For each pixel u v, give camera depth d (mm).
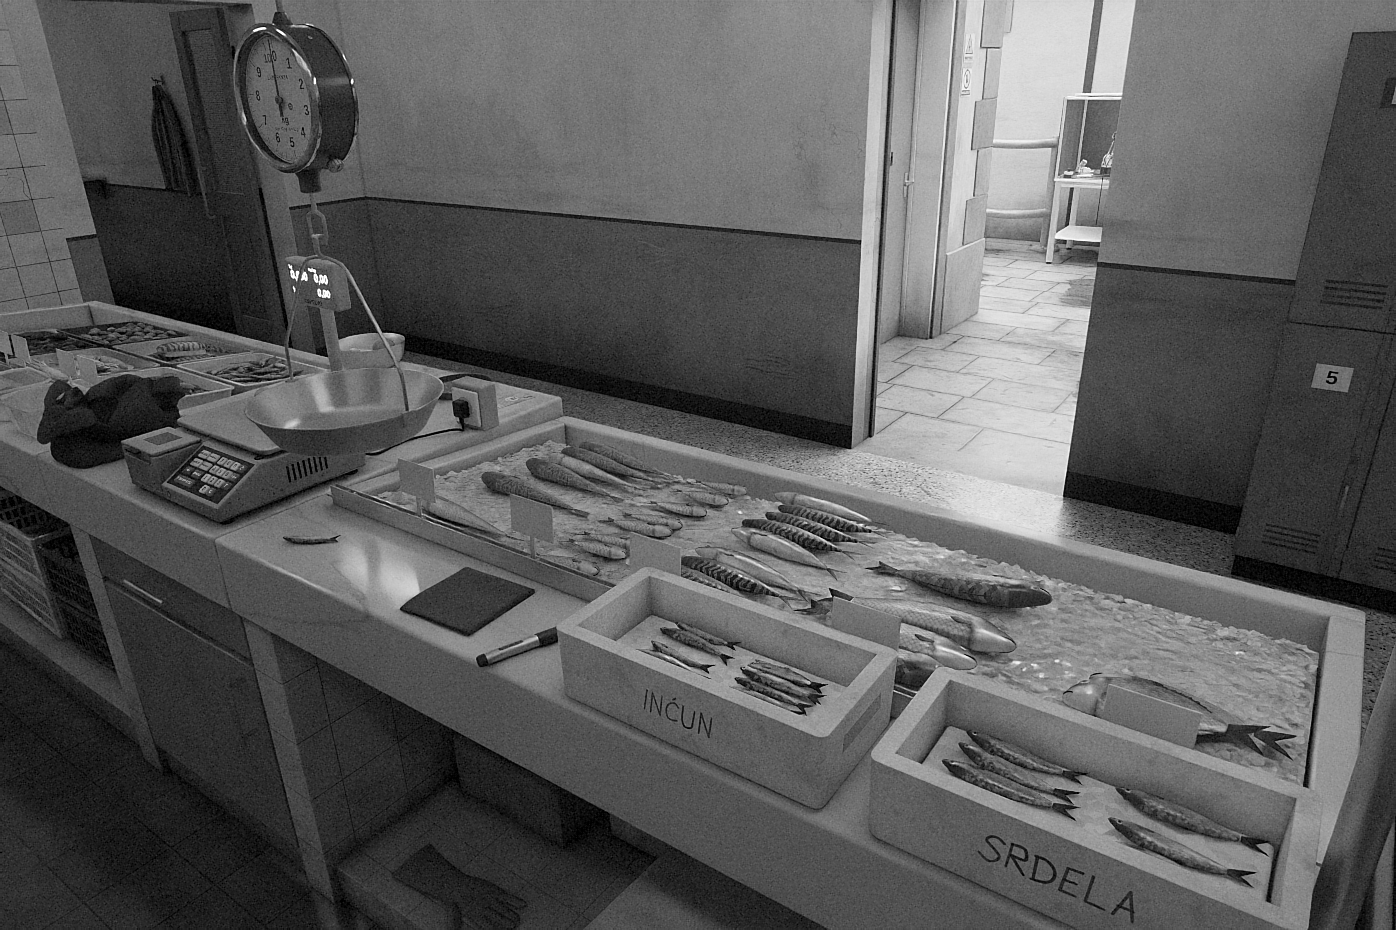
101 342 3130
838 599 1215
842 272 4229
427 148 5514
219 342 3113
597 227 4967
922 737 1055
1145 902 845
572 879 2016
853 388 4398
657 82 4455
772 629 1237
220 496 1754
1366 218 2749
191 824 2318
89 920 2055
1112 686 1034
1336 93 3000
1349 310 2849
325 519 1780
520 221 5276
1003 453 4437
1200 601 1608
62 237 4627
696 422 4904
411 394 1630
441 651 1383
